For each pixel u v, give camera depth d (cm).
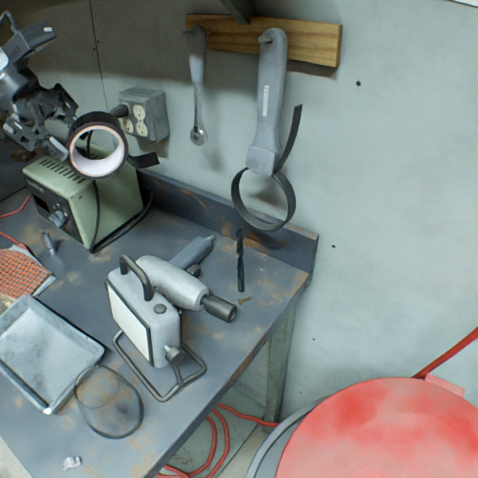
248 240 76.7
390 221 56.4
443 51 37.2
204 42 51.7
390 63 42.4
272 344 87.4
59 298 67.1
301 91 52.8
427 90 41.5
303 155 59.4
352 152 53.7
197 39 51.0
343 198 59.5
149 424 48.5
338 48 44.3
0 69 41.9
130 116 71.6
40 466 41.6
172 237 80.8
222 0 43.8
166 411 50.2
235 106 61.7
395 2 37.1
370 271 64.6
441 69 38.7
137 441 46.3
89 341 55.6
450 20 34.4
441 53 37.5
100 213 74.9
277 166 54.3
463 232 49.1
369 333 73.7
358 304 71.0
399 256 58.9
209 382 54.1
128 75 72.5
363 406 50.7
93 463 43.1
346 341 79.7
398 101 44.8
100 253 77.2
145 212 84.3
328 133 54.3
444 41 36.4
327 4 42.3
